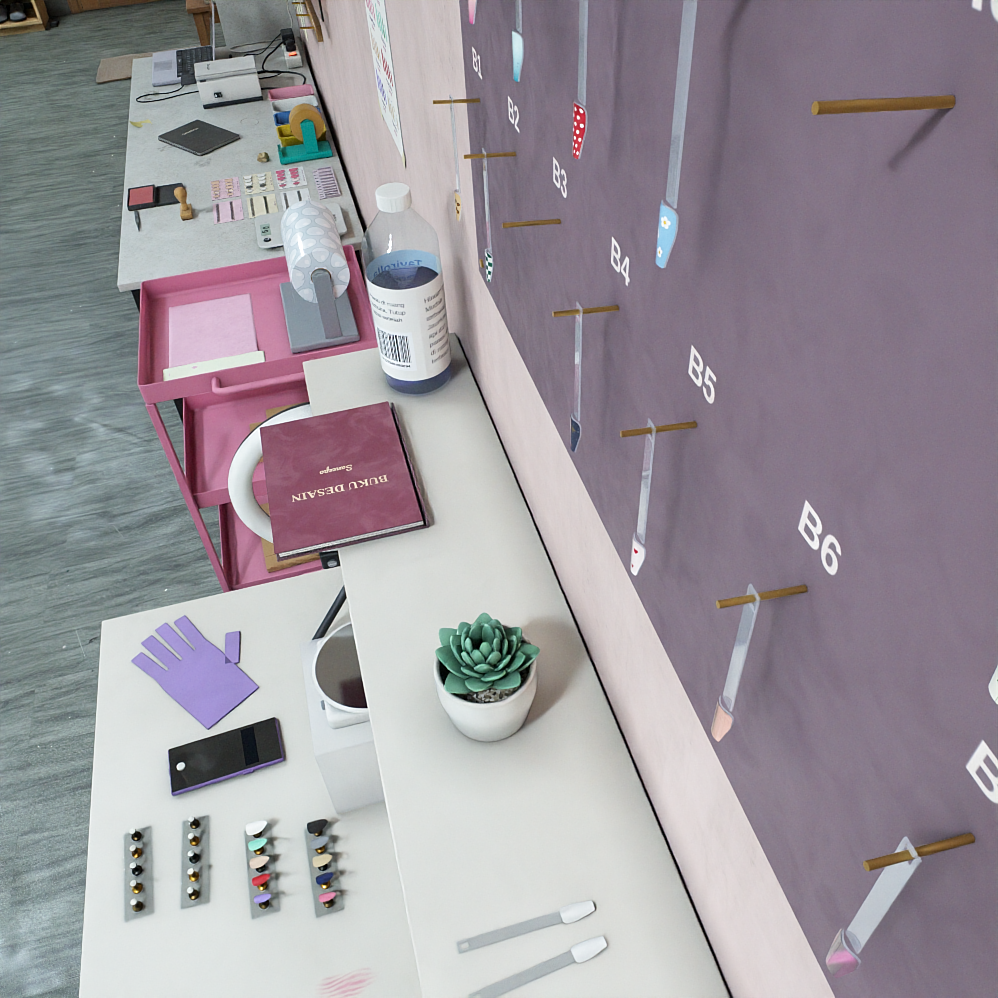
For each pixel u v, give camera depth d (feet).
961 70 0.675
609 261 1.553
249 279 7.100
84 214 13.278
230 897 3.594
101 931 3.524
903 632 0.918
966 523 0.784
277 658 4.409
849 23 0.790
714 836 1.842
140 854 3.714
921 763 0.938
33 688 7.348
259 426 3.629
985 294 0.702
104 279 11.922
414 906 2.127
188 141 8.775
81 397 10.109
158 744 4.102
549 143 1.745
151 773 4.000
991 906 0.873
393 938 3.454
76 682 7.370
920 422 0.816
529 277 2.143
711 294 1.185
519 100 1.887
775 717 1.285
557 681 2.550
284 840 3.751
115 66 17.653
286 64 10.267
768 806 1.387
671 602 1.632
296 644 4.464
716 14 1.012
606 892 2.128
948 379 0.766
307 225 6.208
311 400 3.517
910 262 0.781
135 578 8.146
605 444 1.825
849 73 0.805
